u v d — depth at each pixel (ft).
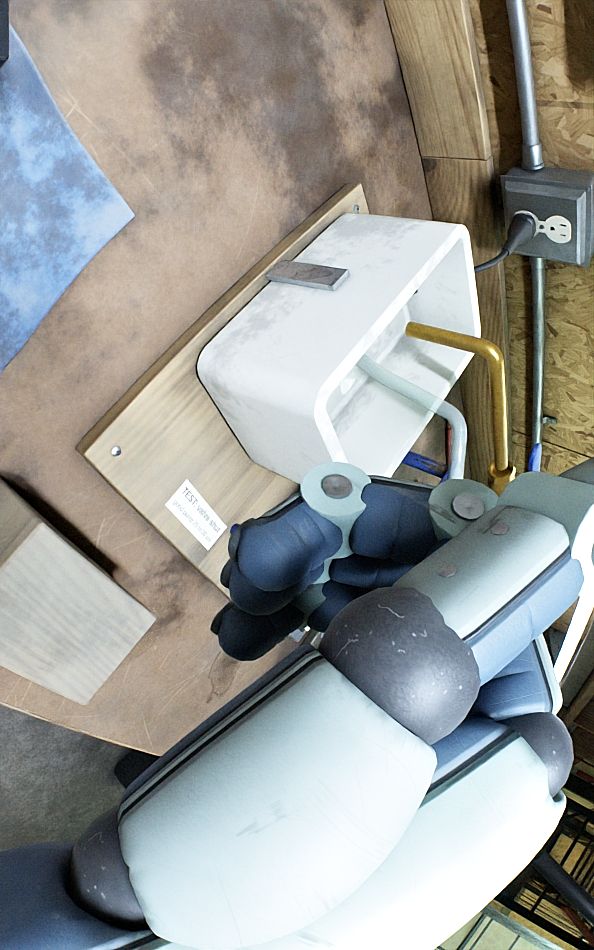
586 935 12.705
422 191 2.035
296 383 1.196
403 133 1.808
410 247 1.381
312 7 1.277
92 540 1.413
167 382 1.360
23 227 0.978
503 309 2.339
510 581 0.181
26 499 1.214
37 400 1.154
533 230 1.755
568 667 4.696
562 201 1.614
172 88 1.096
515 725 0.195
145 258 1.238
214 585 1.855
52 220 1.020
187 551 1.638
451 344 1.410
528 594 0.182
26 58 0.823
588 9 1.163
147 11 0.959
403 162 1.872
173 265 1.308
